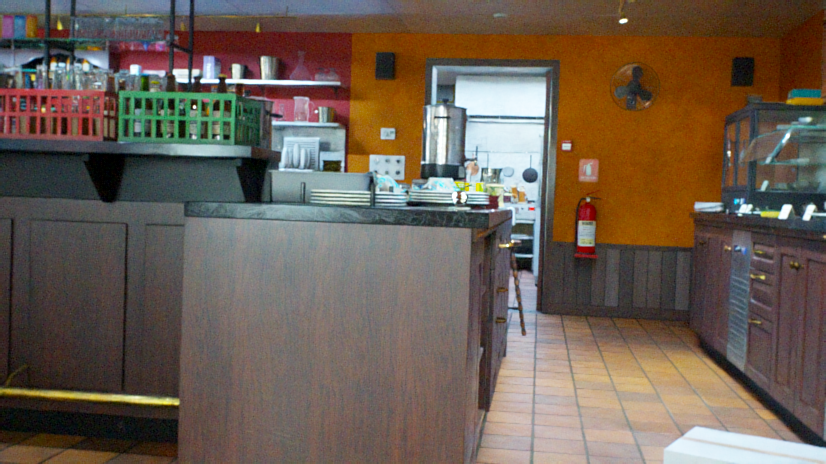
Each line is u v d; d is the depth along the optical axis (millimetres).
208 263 2309
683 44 7343
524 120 12594
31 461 3032
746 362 4531
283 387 2291
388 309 2249
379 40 7682
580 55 7457
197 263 2313
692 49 7335
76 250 3281
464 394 2228
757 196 5361
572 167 7490
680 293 7398
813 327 3471
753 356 4397
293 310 2282
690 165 7361
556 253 7526
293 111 7800
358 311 2259
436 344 2234
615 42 7416
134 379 3275
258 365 2298
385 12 6820
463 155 4983
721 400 4396
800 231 3649
